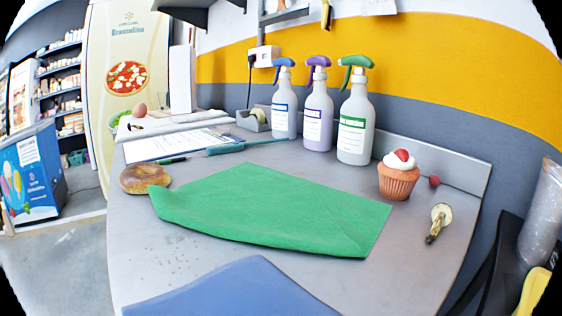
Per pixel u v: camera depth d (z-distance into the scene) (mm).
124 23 1304
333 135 611
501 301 98
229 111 1145
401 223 273
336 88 592
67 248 1045
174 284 177
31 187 1031
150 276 180
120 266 182
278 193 358
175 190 337
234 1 816
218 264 211
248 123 765
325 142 548
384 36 438
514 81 217
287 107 622
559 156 121
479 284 261
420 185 380
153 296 158
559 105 98
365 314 150
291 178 410
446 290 152
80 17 1907
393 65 443
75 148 2724
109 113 1471
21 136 877
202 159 498
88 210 1571
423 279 175
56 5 1393
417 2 341
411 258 208
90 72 1261
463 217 265
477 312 118
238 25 932
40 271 679
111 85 1417
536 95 171
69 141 2620
